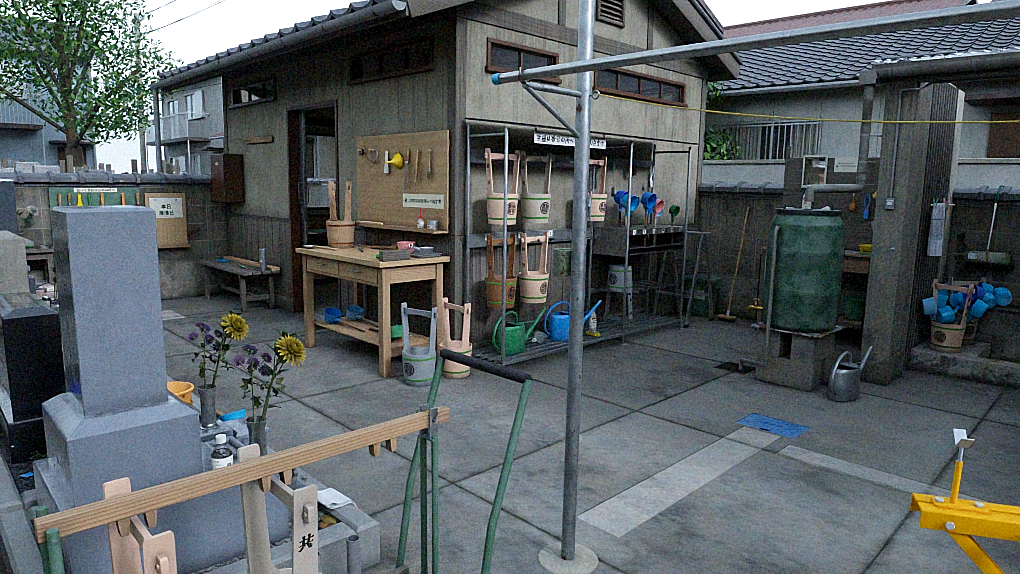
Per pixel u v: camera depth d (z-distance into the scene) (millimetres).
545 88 1908
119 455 1842
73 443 1755
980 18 1072
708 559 2300
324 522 2250
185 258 7288
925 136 4358
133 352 1915
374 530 2219
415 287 5000
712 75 6868
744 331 6048
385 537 2415
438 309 4676
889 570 2229
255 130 6814
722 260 6797
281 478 1368
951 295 4900
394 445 1550
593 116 5509
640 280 6235
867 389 4315
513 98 4834
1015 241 4967
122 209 1852
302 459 1379
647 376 4555
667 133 6330
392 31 4892
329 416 3663
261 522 1468
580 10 1993
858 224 5666
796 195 6033
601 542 2407
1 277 3639
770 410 3883
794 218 4193
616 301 6070
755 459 3170
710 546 2386
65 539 1732
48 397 2780
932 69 3851
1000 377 4420
